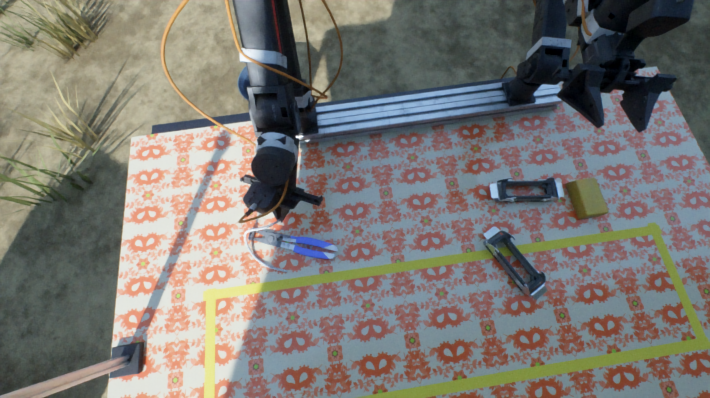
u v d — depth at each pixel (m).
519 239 0.653
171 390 0.571
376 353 0.588
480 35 1.916
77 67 1.860
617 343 0.591
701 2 1.988
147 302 0.618
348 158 0.712
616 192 0.683
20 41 1.831
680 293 0.618
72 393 1.334
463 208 0.674
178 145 0.725
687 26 1.929
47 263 1.504
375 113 0.702
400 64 1.853
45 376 1.355
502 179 0.658
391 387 0.570
